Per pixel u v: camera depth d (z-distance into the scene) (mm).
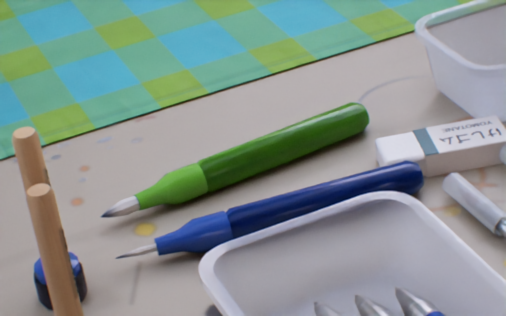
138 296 498
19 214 560
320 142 568
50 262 439
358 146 574
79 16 731
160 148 594
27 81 668
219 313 483
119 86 649
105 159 591
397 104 602
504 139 543
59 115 631
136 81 652
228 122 607
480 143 542
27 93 656
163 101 630
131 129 612
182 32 695
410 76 624
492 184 535
